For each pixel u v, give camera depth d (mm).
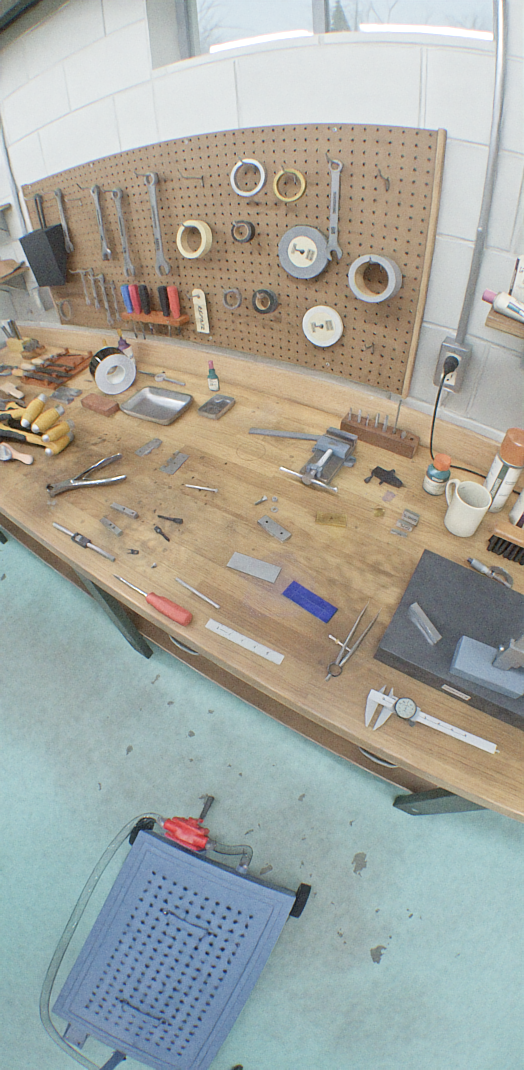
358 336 861
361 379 945
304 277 784
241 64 452
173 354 1237
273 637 701
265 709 1277
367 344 864
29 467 1028
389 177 544
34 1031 641
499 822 1145
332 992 833
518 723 554
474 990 756
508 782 517
